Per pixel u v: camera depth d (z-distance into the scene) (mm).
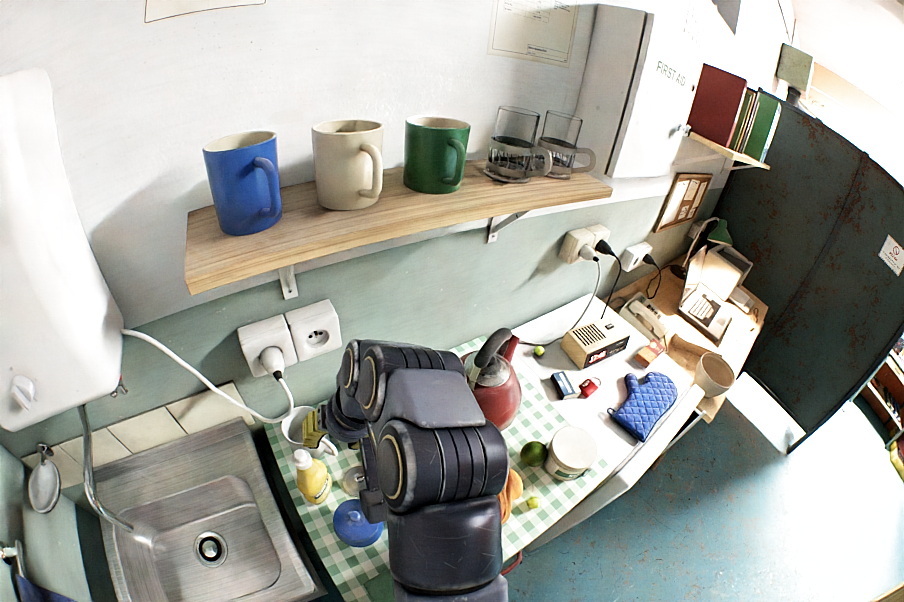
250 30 268
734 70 926
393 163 502
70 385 228
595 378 900
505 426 712
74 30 119
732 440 1677
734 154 695
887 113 936
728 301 1507
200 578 465
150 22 185
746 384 2062
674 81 540
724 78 636
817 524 1081
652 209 1159
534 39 470
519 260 853
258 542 571
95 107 202
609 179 864
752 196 1532
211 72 274
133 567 367
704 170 1293
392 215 380
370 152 322
